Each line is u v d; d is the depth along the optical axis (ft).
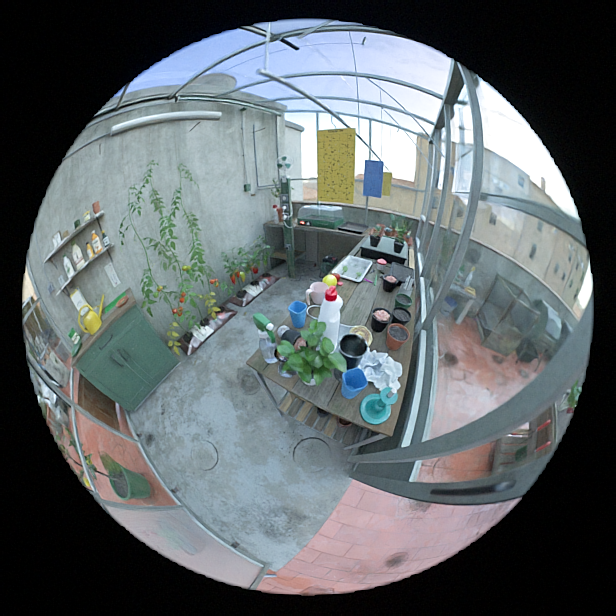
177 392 3.787
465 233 1.217
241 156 4.822
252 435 3.184
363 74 1.004
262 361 1.921
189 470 2.165
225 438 3.039
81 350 1.344
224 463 2.542
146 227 3.161
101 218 1.698
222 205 5.273
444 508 1.025
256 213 6.922
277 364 1.892
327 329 1.606
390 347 1.957
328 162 1.057
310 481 2.382
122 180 1.757
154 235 3.505
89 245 1.567
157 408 3.236
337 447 2.983
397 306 2.395
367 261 3.774
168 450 2.395
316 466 2.658
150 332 3.305
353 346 1.629
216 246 5.807
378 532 1.117
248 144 4.724
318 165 1.109
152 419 2.921
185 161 3.183
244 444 2.989
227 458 2.654
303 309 2.276
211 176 4.294
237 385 4.200
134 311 2.791
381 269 3.574
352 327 2.309
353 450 2.775
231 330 5.786
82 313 1.660
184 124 2.245
